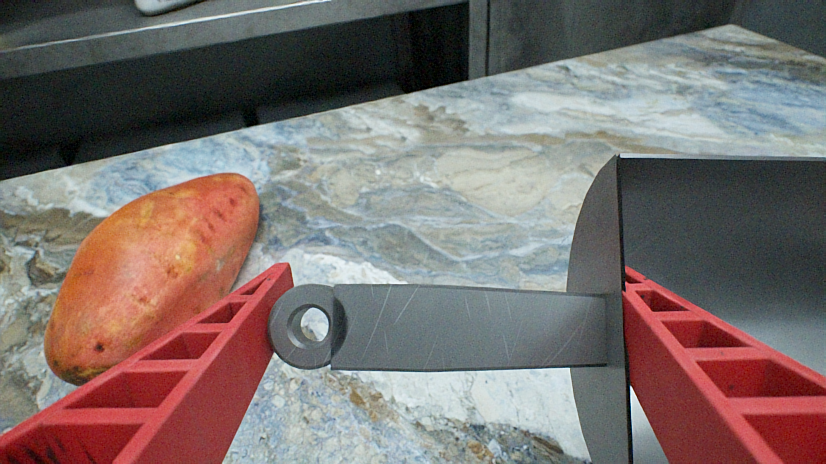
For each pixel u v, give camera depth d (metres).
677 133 0.479
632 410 0.139
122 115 1.078
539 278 0.344
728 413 0.073
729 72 0.576
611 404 0.116
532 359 0.119
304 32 1.105
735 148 0.453
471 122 0.519
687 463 0.083
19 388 0.299
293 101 1.116
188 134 1.024
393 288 0.120
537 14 0.801
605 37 0.874
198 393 0.088
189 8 0.660
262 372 0.118
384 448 0.258
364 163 0.470
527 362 0.118
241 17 0.637
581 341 0.119
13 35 0.613
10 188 0.472
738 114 0.500
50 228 0.420
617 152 0.460
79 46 0.595
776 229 0.144
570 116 0.517
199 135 1.018
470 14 0.739
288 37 1.099
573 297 0.121
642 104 0.528
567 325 0.120
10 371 0.309
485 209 0.406
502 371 0.289
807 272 0.150
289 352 0.118
